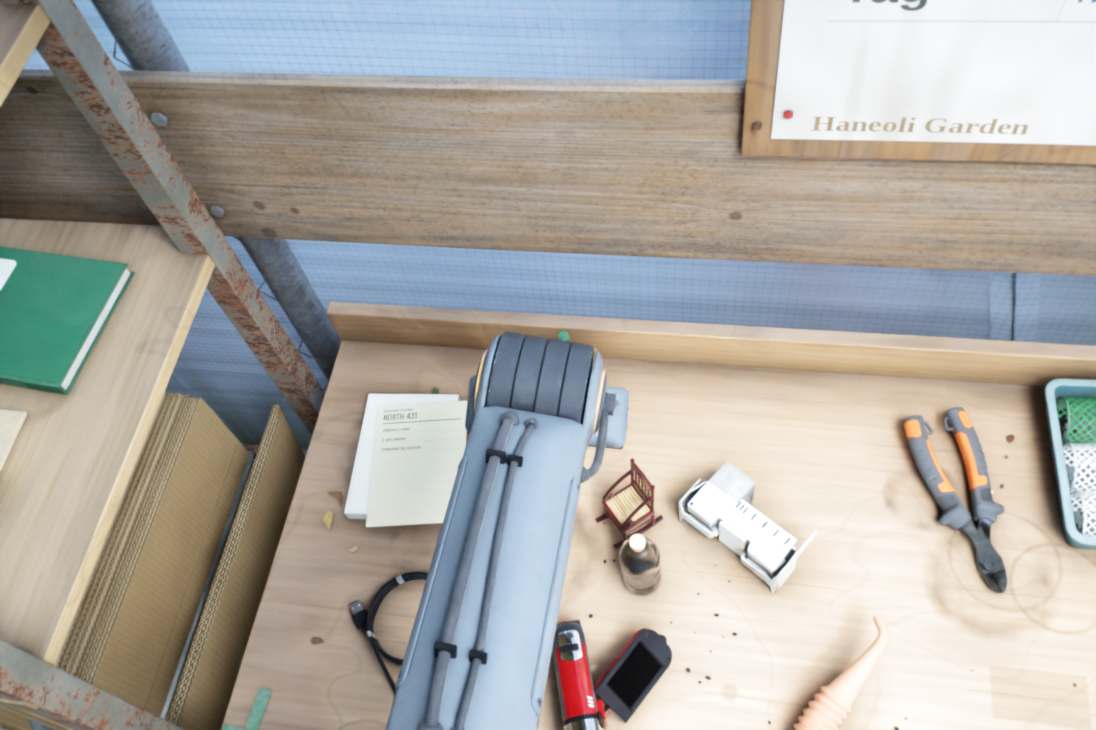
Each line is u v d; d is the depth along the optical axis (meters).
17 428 0.961
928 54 0.773
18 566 0.888
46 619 0.858
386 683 0.994
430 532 1.072
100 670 1.167
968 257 0.986
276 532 1.351
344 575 1.059
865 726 0.920
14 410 0.977
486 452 0.591
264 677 1.013
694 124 0.887
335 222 1.096
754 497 1.047
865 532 1.014
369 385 1.180
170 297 1.027
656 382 1.134
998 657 0.936
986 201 0.916
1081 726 0.897
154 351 0.993
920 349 1.047
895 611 0.970
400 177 1.012
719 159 0.920
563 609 1.010
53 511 0.912
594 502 1.066
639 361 1.151
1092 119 0.803
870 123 0.841
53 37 0.809
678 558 1.023
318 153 1.000
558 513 0.592
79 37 0.826
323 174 1.028
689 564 1.018
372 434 1.126
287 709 0.993
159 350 0.993
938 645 0.949
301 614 1.043
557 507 0.593
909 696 0.928
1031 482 1.020
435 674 0.502
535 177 0.980
